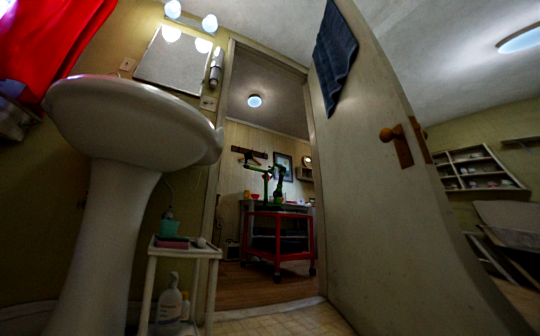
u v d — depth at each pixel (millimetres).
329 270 1009
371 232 639
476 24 1155
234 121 2912
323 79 1207
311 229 1695
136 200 484
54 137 690
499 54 1346
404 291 439
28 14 512
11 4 490
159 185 824
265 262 1992
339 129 1001
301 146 3366
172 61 1078
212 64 1145
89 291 344
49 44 596
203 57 1199
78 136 393
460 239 333
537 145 1683
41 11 541
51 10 571
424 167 414
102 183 441
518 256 293
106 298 360
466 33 1207
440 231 357
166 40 1120
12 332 458
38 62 557
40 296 503
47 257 544
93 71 868
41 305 493
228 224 2280
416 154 443
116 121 386
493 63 1416
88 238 389
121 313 385
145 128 414
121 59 963
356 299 672
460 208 1972
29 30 518
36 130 663
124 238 436
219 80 1215
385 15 1115
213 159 757
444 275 344
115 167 456
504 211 1709
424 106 2053
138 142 422
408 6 1008
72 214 631
